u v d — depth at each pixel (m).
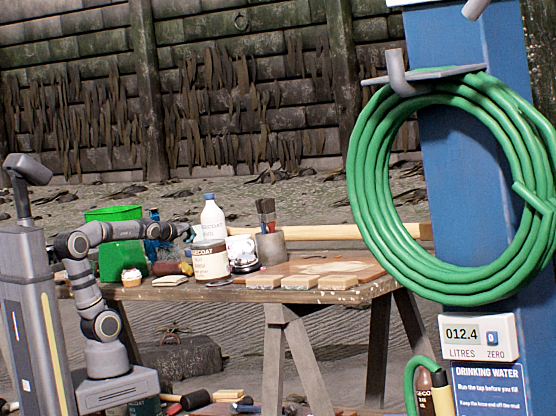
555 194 2.064
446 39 2.156
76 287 4.365
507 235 2.153
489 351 2.180
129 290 4.626
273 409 4.359
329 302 4.107
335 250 4.804
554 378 2.238
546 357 2.221
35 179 4.409
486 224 2.172
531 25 2.388
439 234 2.230
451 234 2.216
